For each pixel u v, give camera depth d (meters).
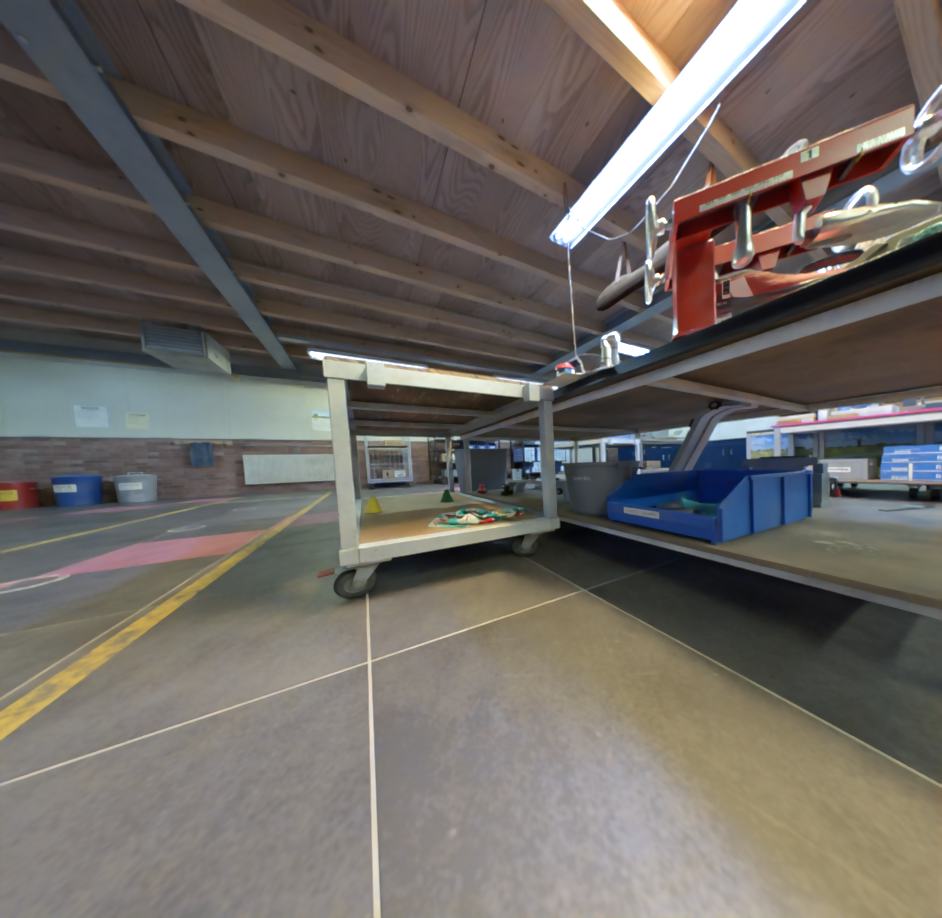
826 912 0.194
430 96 1.319
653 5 1.093
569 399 0.938
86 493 3.228
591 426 1.732
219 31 1.123
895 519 0.780
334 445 0.615
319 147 1.538
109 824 0.256
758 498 0.668
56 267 2.240
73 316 3.012
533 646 0.486
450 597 0.677
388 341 3.920
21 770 0.306
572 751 0.307
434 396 0.951
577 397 0.903
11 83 1.251
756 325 0.456
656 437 5.769
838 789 0.265
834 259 0.602
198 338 3.070
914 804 0.252
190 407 3.976
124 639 0.546
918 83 1.243
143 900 0.209
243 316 2.886
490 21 1.120
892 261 0.336
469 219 2.017
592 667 0.432
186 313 3.007
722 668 0.421
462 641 0.506
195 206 1.780
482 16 1.106
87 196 1.765
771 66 1.275
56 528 1.786
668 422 1.660
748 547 0.580
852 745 0.304
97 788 0.286
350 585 0.677
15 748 0.331
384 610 0.625
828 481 1.047
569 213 1.672
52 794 0.282
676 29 1.156
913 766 0.282
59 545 1.330
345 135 1.486
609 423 1.621
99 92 1.172
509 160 1.528
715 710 0.352
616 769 0.288
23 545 1.353
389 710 0.367
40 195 1.750
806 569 0.460
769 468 1.106
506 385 0.818
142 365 3.665
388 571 0.860
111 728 0.354
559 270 2.461
